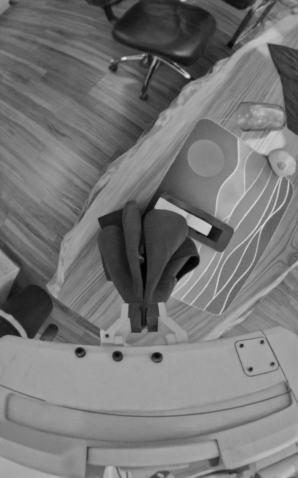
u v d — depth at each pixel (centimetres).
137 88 98.5
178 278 31.1
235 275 42.5
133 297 16.0
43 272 115.9
